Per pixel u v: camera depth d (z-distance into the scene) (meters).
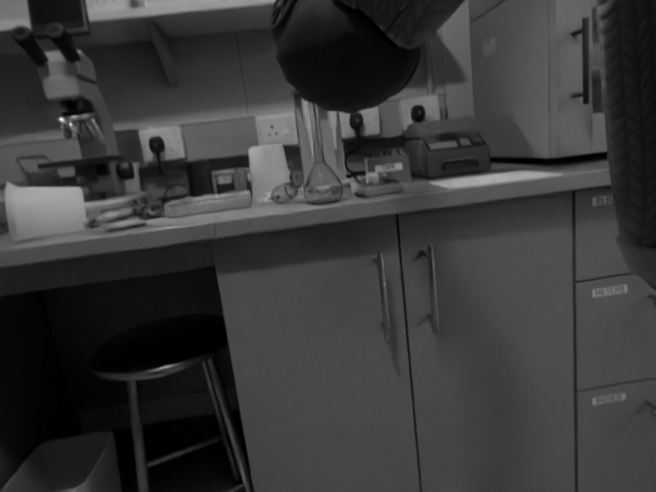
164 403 1.516
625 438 1.010
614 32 0.268
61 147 1.288
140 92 1.329
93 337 1.407
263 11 1.169
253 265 0.854
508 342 0.937
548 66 0.969
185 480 1.453
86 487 1.043
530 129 1.064
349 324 0.895
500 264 0.903
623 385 0.983
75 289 1.375
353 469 0.957
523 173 0.930
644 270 0.290
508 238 0.894
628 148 0.274
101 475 1.118
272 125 1.300
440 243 0.882
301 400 0.916
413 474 0.974
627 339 0.963
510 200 0.880
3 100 1.298
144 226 0.846
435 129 1.100
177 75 1.330
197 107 1.352
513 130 1.139
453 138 1.085
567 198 0.891
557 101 0.954
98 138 1.030
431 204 0.825
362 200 0.832
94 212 0.954
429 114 1.334
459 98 1.423
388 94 0.283
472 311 0.916
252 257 0.851
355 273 0.877
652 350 0.974
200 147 1.325
